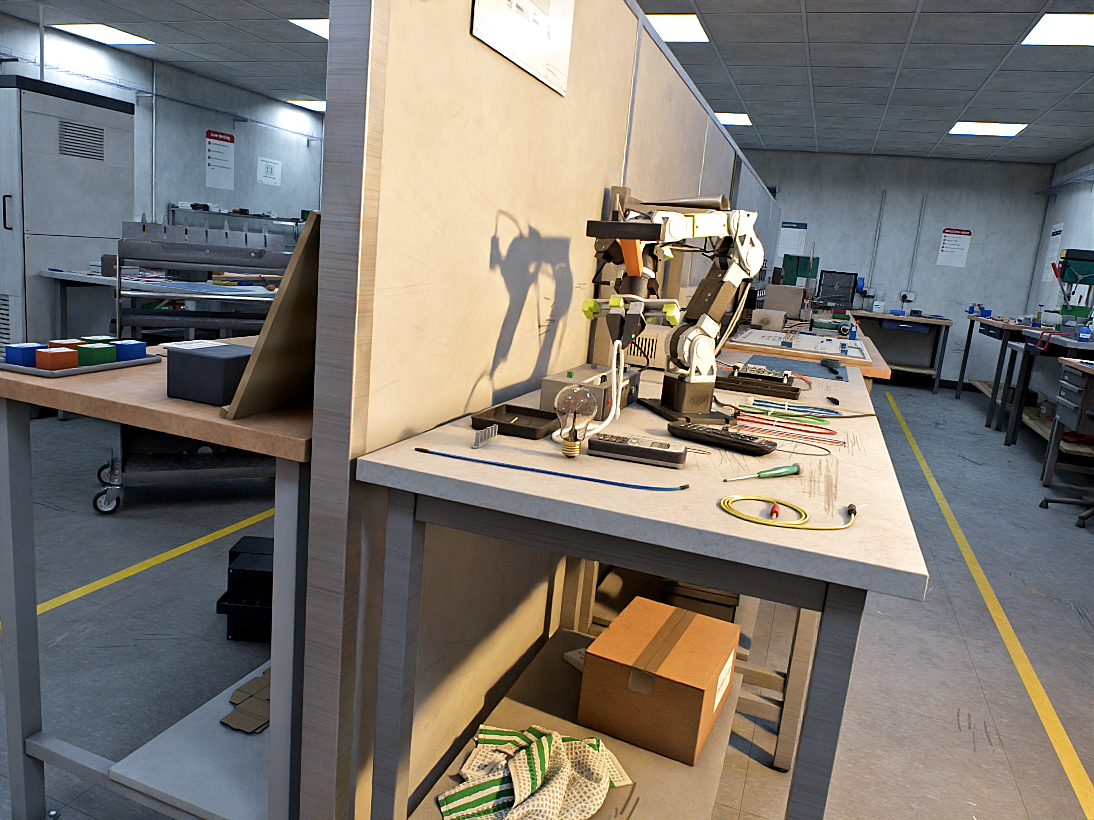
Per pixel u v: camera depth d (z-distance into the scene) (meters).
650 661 1.474
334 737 1.065
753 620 2.139
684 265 3.034
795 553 0.809
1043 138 7.068
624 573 2.378
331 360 0.976
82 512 2.905
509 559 1.631
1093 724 2.093
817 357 2.683
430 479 0.950
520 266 1.441
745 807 1.648
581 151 1.668
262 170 9.006
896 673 2.280
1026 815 1.698
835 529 0.878
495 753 1.389
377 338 1.014
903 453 5.293
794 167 9.245
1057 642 2.581
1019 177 8.456
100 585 2.352
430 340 1.153
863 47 4.884
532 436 1.162
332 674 1.049
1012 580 3.112
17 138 3.758
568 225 1.661
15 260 3.880
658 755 1.448
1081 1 3.754
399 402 1.094
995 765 1.872
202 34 6.185
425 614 1.281
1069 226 7.471
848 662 0.836
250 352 1.191
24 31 6.183
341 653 1.041
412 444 1.073
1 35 6.020
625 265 1.301
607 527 0.879
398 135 0.987
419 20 0.991
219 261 2.938
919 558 0.811
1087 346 4.670
